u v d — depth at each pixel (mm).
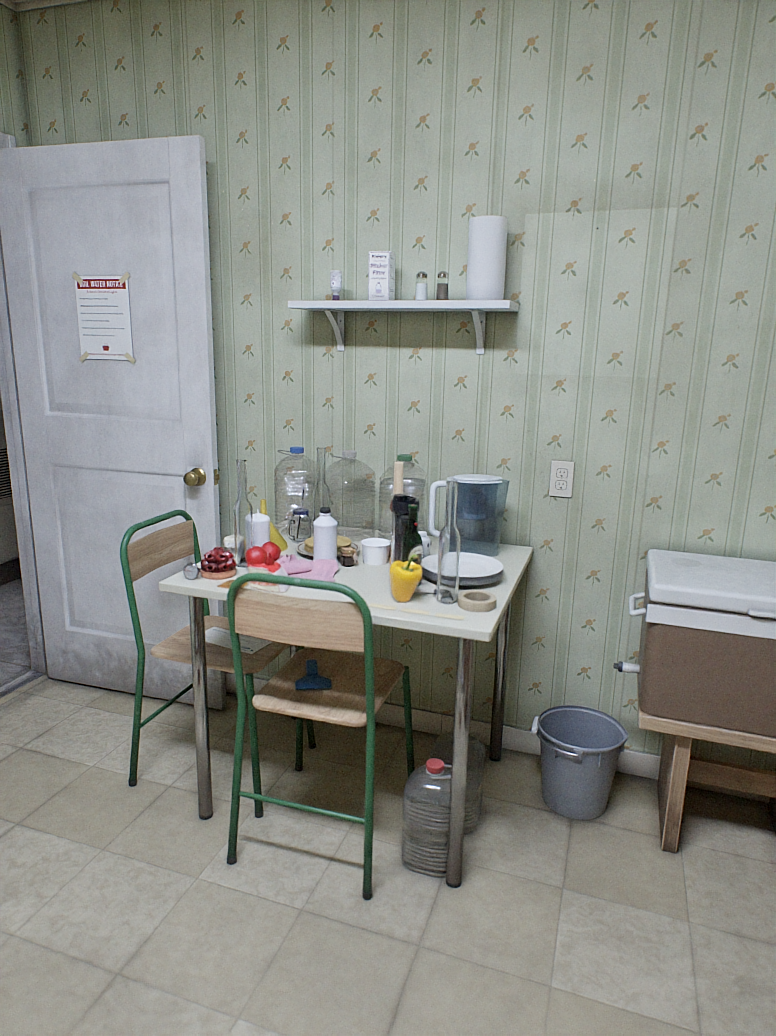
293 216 2296
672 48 1853
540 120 1993
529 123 2004
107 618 2729
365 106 2144
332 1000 1506
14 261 2483
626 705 2290
